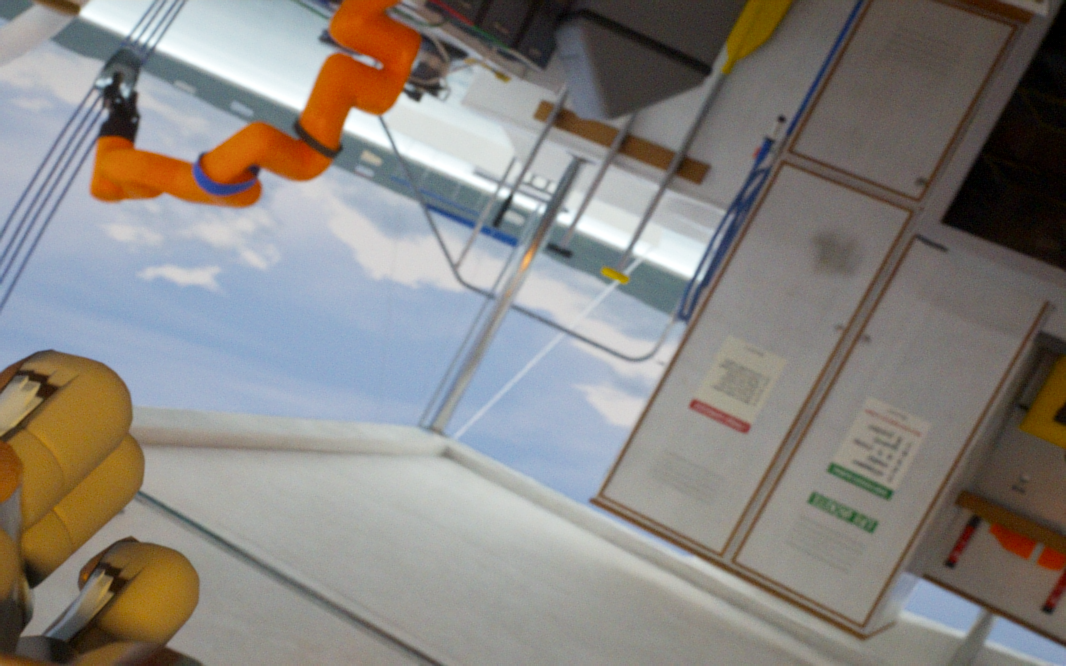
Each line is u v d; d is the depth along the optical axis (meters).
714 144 5.180
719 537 4.467
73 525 0.201
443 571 3.816
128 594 0.213
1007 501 4.693
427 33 4.213
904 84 4.417
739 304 4.522
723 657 4.177
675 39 3.993
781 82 5.119
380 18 2.893
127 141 3.139
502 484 5.318
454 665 3.115
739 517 4.452
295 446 4.475
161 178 2.982
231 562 3.161
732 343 4.516
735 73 5.181
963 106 4.349
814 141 4.494
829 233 4.448
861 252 4.409
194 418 4.113
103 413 0.187
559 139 5.390
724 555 4.456
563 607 3.971
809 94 4.578
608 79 3.984
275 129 2.848
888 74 4.437
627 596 4.418
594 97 4.012
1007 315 4.243
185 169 2.986
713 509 4.483
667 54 3.991
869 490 4.326
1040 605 4.626
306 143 2.883
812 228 4.468
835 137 4.473
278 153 2.850
